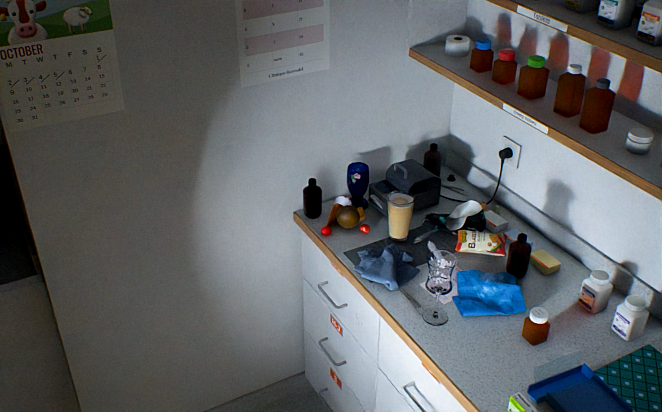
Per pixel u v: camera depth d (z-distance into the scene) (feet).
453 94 8.284
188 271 7.693
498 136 7.770
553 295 6.681
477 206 7.601
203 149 7.049
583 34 5.397
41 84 5.990
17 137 6.114
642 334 6.237
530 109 6.267
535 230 7.553
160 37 6.289
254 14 6.606
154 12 6.157
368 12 7.195
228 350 8.558
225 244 7.756
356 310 7.314
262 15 6.650
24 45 5.777
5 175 8.178
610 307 6.533
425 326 6.352
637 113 6.025
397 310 6.532
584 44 6.331
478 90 6.671
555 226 7.269
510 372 5.885
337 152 7.882
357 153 8.028
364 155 8.092
